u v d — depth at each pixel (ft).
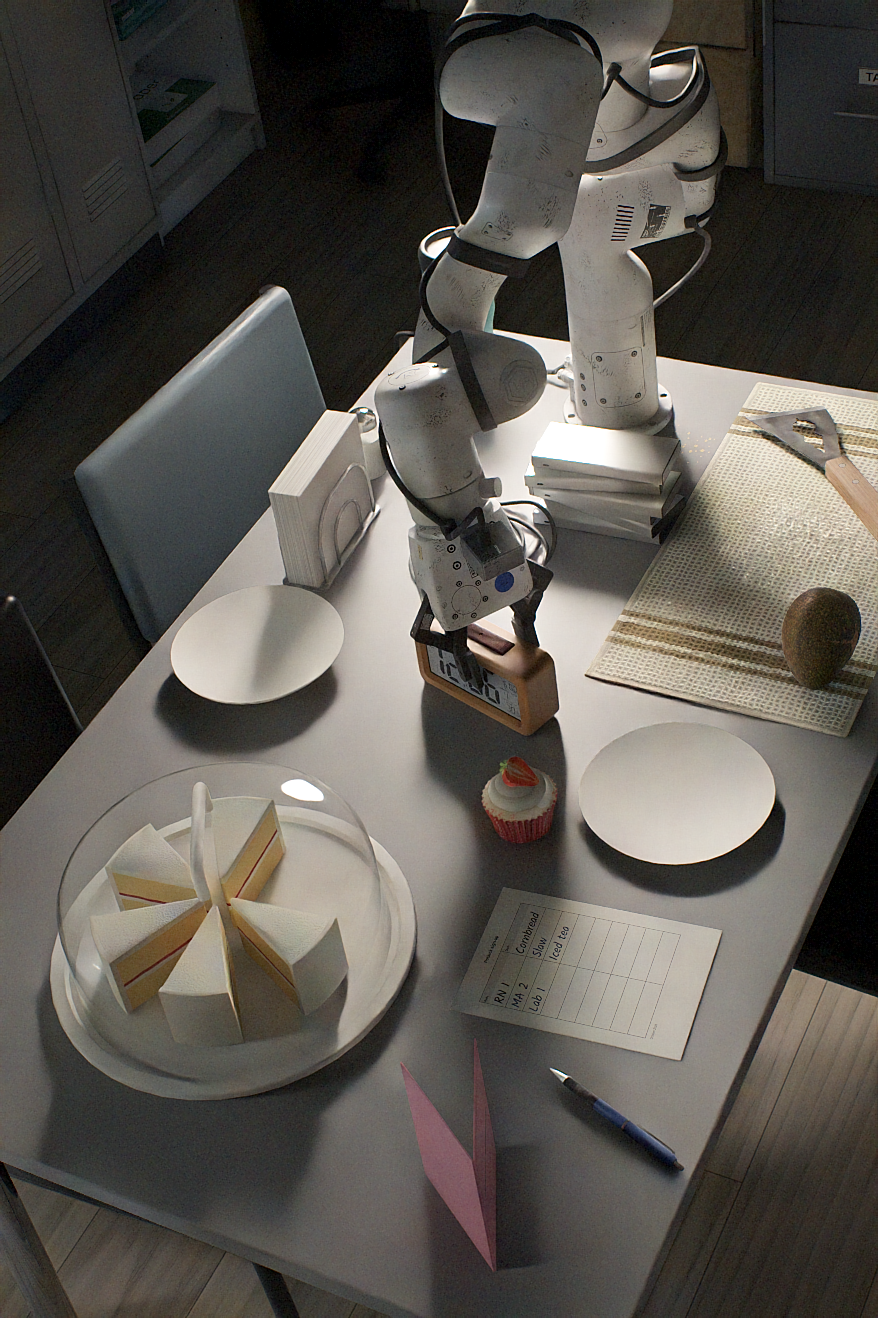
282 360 7.788
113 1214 7.861
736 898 5.554
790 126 12.879
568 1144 5.021
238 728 6.325
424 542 5.789
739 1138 7.772
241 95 14.235
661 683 6.231
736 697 6.143
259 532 7.079
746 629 6.370
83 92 12.121
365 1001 5.396
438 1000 5.414
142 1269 7.660
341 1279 4.814
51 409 12.252
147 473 7.222
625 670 6.295
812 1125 7.776
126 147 12.645
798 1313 7.195
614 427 7.209
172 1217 5.010
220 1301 7.516
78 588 10.884
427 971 5.494
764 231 12.793
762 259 12.545
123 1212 6.210
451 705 6.285
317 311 12.728
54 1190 6.309
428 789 6.019
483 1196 4.591
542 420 7.380
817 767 5.891
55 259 12.237
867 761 5.884
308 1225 4.937
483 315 5.983
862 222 12.729
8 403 12.231
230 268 13.269
